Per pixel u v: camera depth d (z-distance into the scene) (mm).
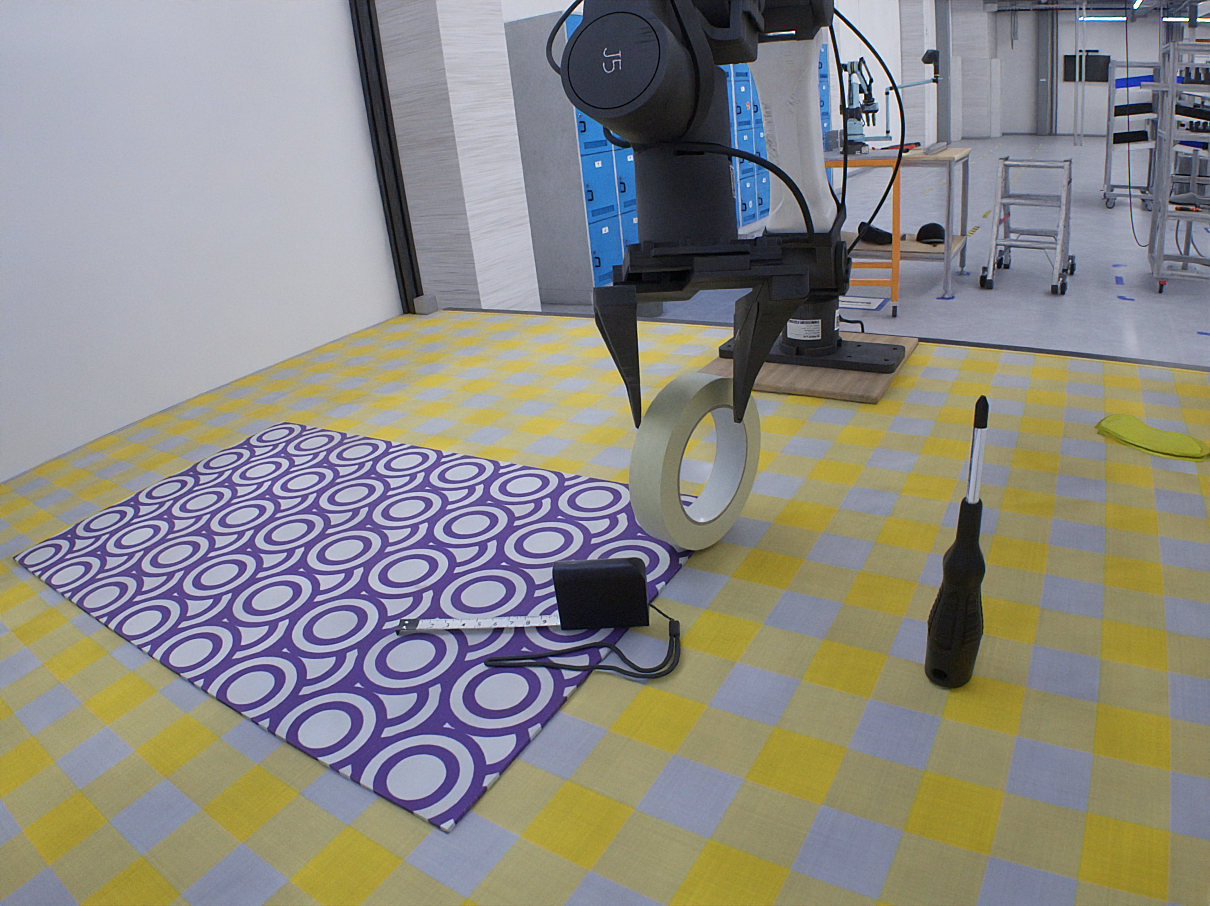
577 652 427
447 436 753
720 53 412
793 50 613
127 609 506
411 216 4062
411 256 1249
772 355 825
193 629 478
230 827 328
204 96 919
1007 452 597
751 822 312
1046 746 323
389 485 656
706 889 284
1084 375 732
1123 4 15303
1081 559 452
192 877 301
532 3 4635
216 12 905
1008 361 789
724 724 368
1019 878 265
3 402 767
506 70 3913
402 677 420
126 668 447
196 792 349
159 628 482
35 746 380
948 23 15734
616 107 345
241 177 991
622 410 768
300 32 1022
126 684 431
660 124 365
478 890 293
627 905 281
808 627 429
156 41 845
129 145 847
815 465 614
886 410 701
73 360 834
